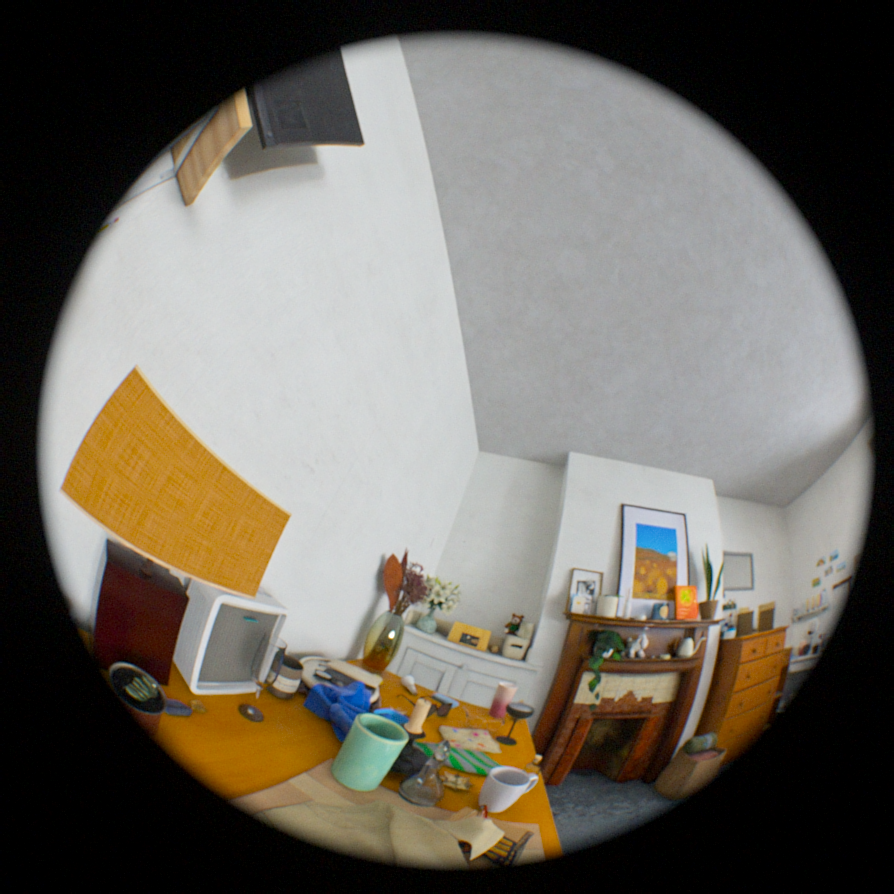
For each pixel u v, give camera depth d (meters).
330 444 0.694
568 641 1.144
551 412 1.776
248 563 0.312
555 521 1.939
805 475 0.811
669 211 0.494
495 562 1.827
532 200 0.741
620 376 1.320
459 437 1.840
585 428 1.771
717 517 1.360
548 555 1.784
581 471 1.909
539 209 0.768
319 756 0.187
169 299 0.188
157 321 0.182
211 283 0.256
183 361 0.259
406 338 0.960
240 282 0.315
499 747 0.398
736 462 1.289
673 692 0.715
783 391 0.673
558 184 0.634
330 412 0.672
